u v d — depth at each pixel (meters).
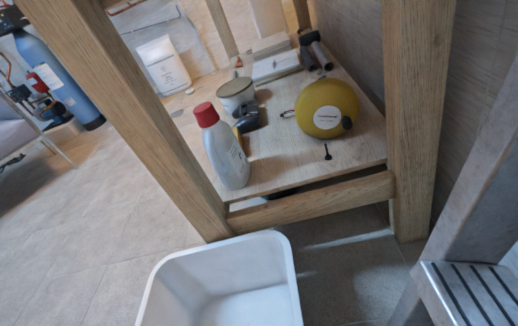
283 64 1.149
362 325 0.587
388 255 0.680
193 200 0.571
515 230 0.177
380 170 0.897
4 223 1.618
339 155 0.653
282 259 0.643
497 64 0.353
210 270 0.688
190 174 0.532
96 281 0.977
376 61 0.791
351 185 0.591
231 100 0.987
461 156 0.494
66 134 2.455
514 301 0.179
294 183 0.639
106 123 2.434
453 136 0.502
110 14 2.078
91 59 0.380
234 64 1.529
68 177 1.803
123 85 0.406
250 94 1.000
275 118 0.898
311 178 0.630
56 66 2.115
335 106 0.631
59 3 0.336
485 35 0.359
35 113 2.459
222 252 0.646
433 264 0.192
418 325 0.282
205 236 0.652
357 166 0.608
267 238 0.616
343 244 0.746
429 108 0.439
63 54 0.375
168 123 0.500
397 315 0.295
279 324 0.645
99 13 0.385
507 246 0.189
